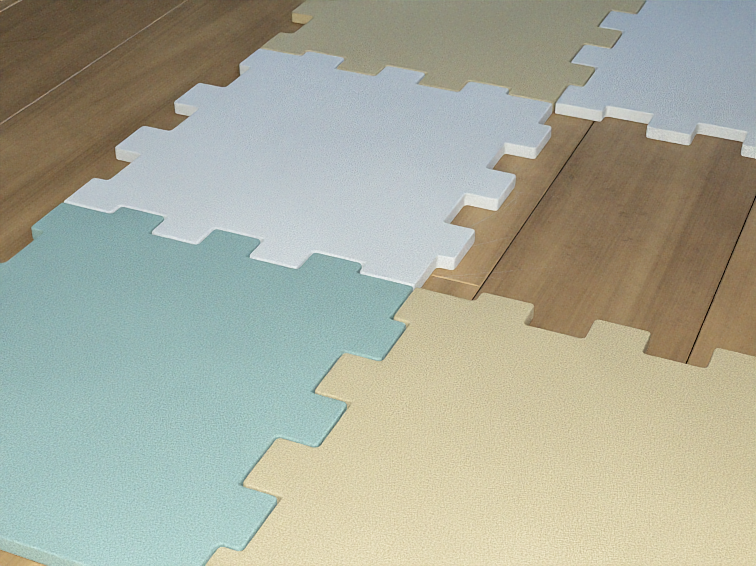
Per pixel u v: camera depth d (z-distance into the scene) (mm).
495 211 988
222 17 1285
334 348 826
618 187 1020
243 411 774
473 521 701
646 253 942
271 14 1293
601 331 845
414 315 857
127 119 1103
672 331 864
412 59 1185
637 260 934
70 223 945
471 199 990
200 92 1124
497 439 757
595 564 677
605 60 1189
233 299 869
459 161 1029
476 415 774
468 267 924
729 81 1156
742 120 1094
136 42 1233
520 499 716
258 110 1097
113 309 858
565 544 688
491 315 858
